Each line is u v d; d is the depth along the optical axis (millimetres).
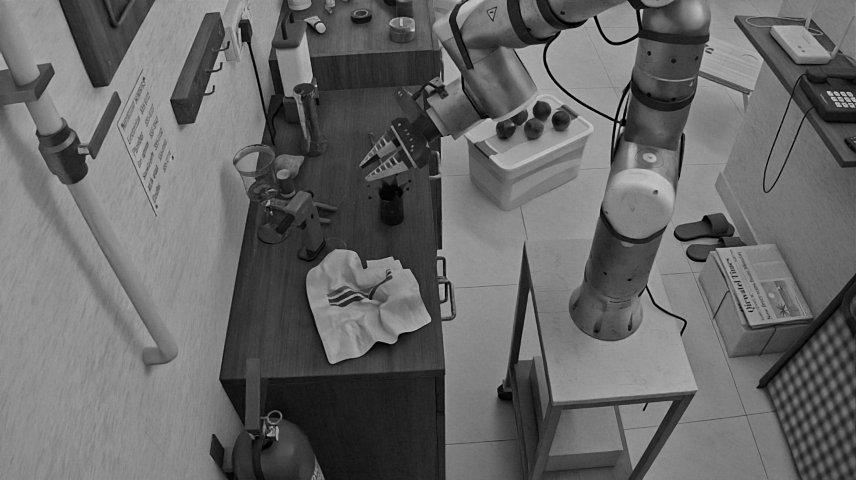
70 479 619
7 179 551
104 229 657
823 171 1889
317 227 1343
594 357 1292
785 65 1667
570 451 1574
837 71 1527
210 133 1207
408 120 1285
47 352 604
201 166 1146
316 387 1202
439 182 2126
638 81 1000
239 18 1332
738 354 2081
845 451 1582
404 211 1451
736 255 2152
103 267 745
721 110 3034
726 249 2172
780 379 1907
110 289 760
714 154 2811
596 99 3098
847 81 1545
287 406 1253
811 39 1709
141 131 875
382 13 1909
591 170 2750
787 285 2056
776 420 1932
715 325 2193
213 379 1140
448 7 3341
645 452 1484
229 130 1341
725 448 1881
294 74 1572
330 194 1494
